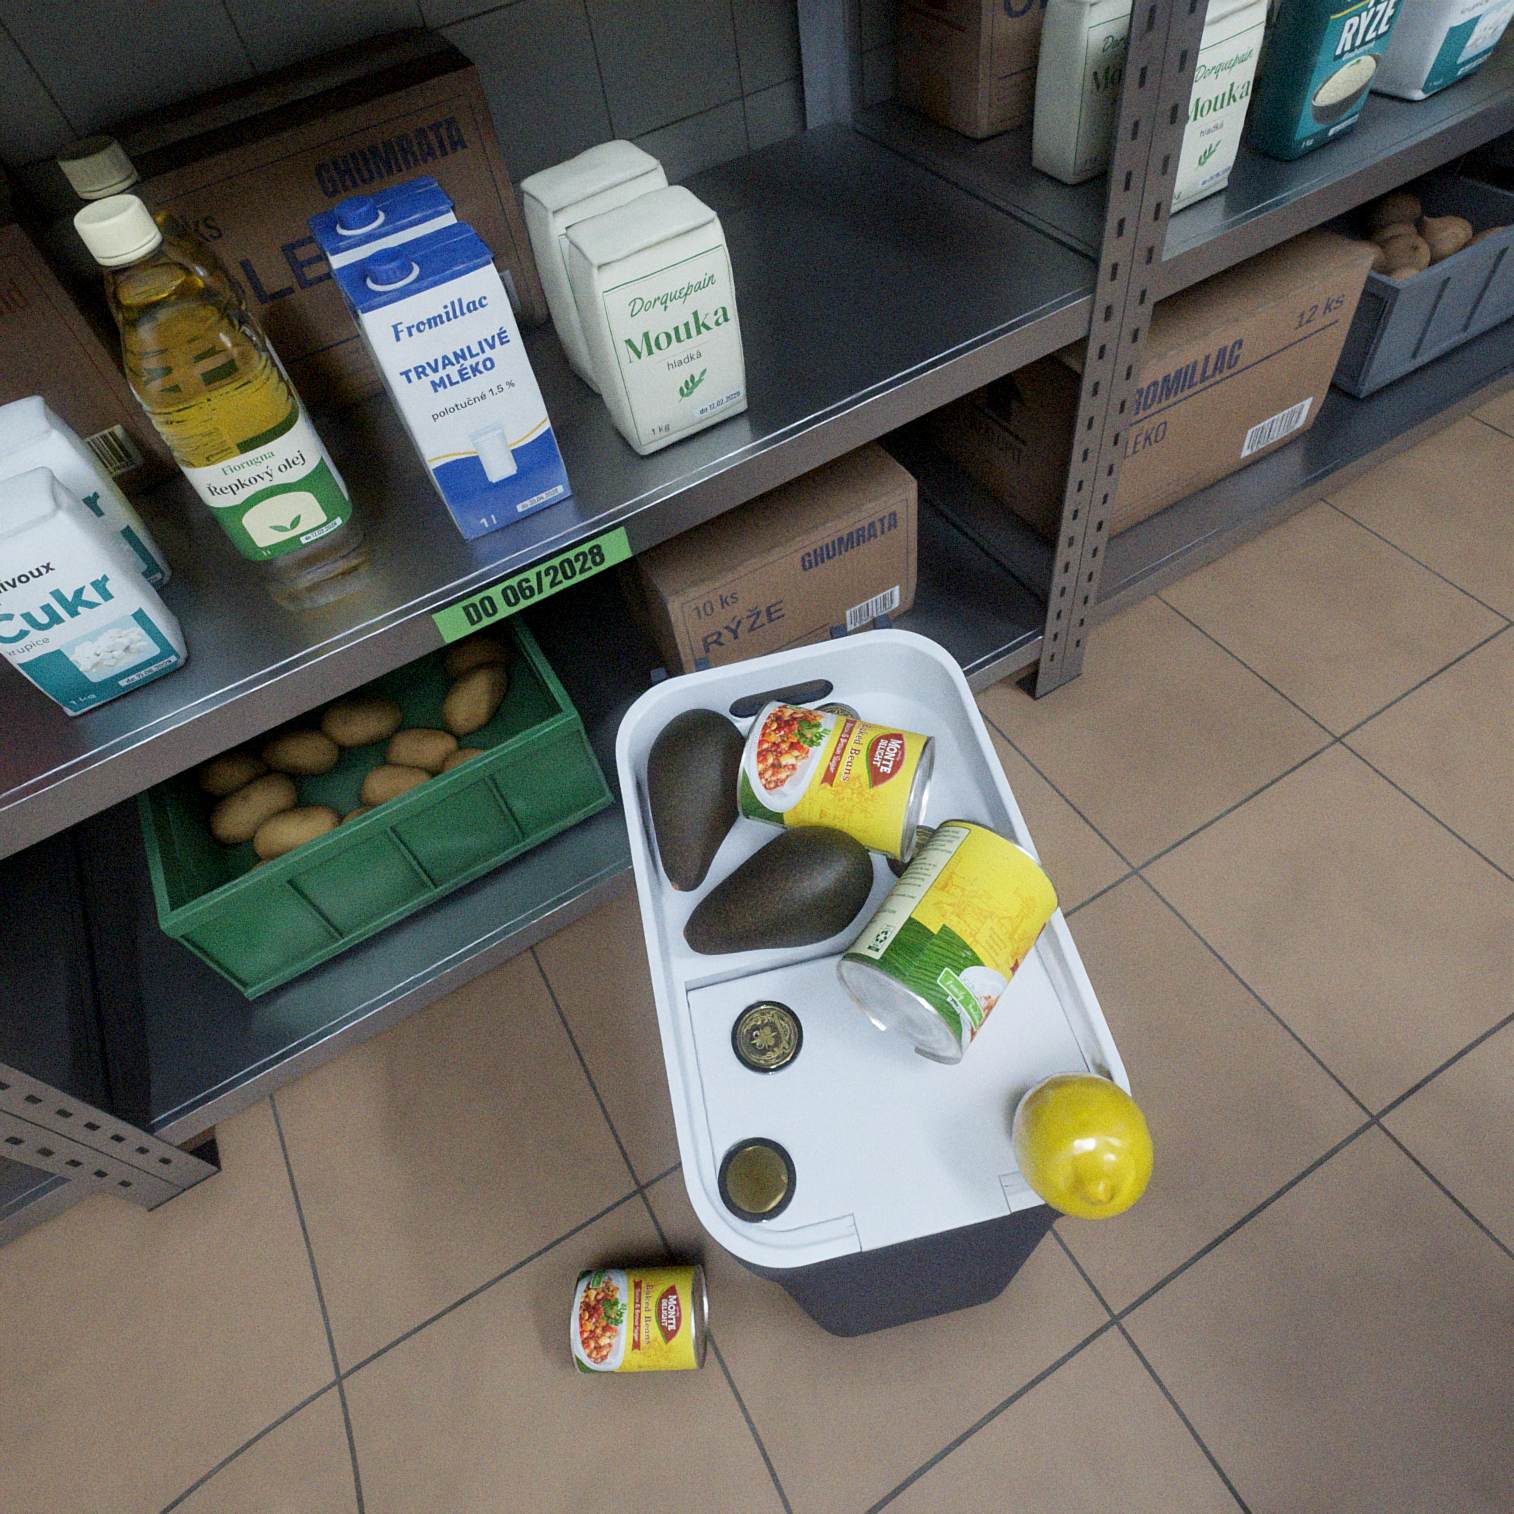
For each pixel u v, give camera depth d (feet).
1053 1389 2.685
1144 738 3.940
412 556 2.442
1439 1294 2.725
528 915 3.367
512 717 3.863
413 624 2.331
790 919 1.811
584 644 4.122
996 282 2.860
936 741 2.214
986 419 4.133
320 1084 3.494
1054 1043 1.767
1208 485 4.212
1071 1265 2.860
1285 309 3.682
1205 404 3.814
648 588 3.487
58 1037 3.304
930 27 3.353
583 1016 3.525
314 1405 2.889
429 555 2.436
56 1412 2.999
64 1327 3.122
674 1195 3.121
